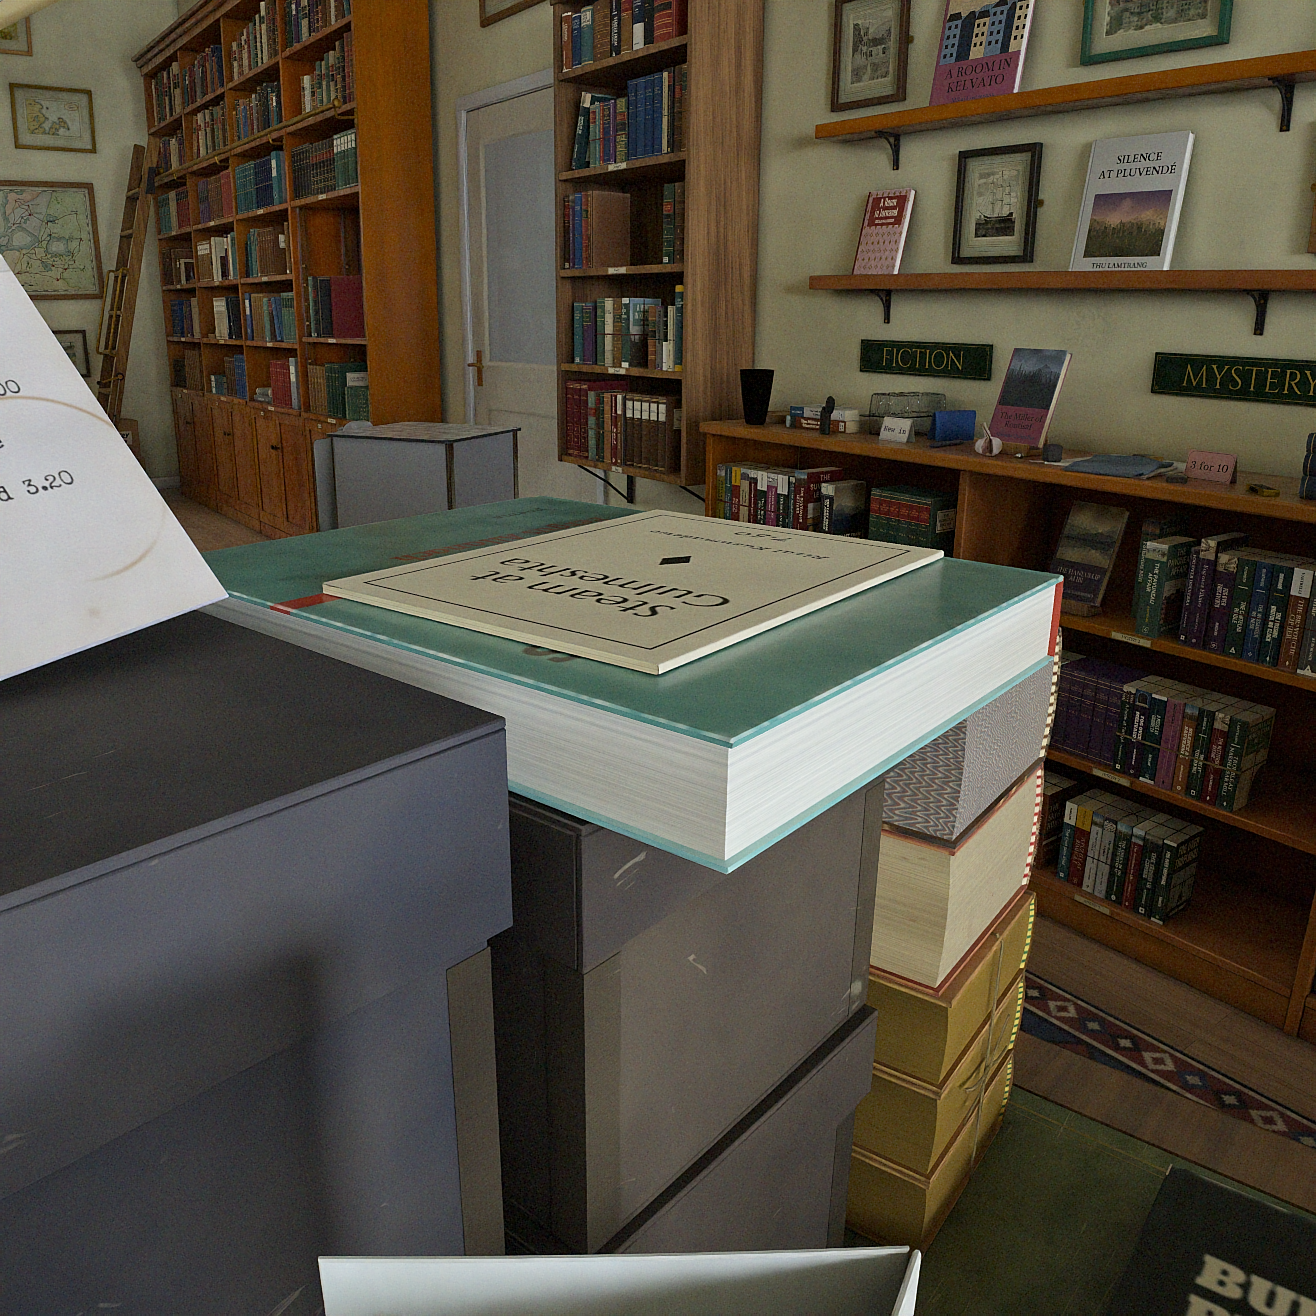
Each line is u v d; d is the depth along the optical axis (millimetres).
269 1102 245
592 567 417
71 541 309
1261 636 1870
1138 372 2311
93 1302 218
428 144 4546
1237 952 2019
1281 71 1886
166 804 222
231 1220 243
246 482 6340
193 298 6667
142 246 6603
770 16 2968
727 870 271
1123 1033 1922
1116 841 2171
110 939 202
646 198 3518
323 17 4498
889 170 2742
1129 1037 1911
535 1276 141
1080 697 2182
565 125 3434
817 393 3078
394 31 4343
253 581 405
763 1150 422
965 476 2290
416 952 265
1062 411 2474
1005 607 385
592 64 3225
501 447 3425
